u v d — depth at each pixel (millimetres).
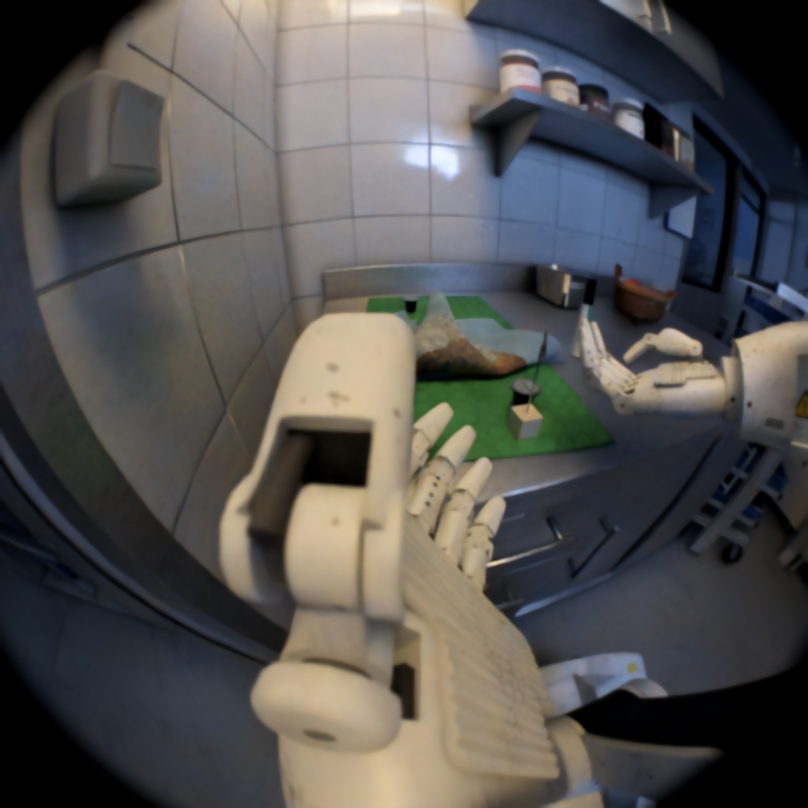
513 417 291
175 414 219
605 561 655
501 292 808
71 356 100
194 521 220
